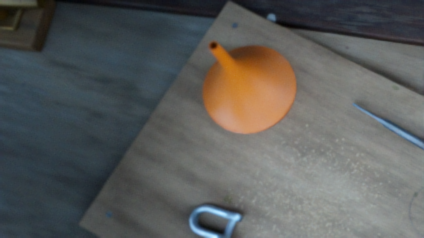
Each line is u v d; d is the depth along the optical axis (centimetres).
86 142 72.0
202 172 68.5
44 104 73.4
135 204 67.9
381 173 67.7
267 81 67.2
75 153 71.6
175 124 70.2
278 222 66.7
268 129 69.6
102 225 67.4
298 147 68.9
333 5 75.8
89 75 74.5
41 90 74.0
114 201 68.1
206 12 75.7
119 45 75.6
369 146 68.6
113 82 74.2
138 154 69.4
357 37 75.8
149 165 69.0
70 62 75.0
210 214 67.2
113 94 73.7
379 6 75.7
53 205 69.8
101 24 76.5
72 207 69.7
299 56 71.9
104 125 72.6
